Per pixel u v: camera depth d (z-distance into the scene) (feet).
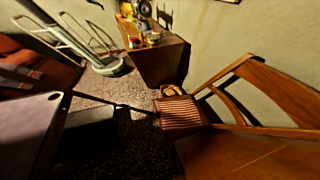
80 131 2.419
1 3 2.961
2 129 1.145
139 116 3.227
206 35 1.471
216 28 1.260
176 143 1.703
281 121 1.016
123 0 3.762
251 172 0.602
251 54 0.873
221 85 1.637
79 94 1.737
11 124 1.183
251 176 0.574
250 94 1.213
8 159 0.950
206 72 1.875
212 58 1.561
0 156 0.968
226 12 1.061
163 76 3.072
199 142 1.400
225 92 1.619
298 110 0.715
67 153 2.119
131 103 3.570
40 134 1.097
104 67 3.911
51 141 1.075
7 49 2.546
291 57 0.756
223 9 1.076
